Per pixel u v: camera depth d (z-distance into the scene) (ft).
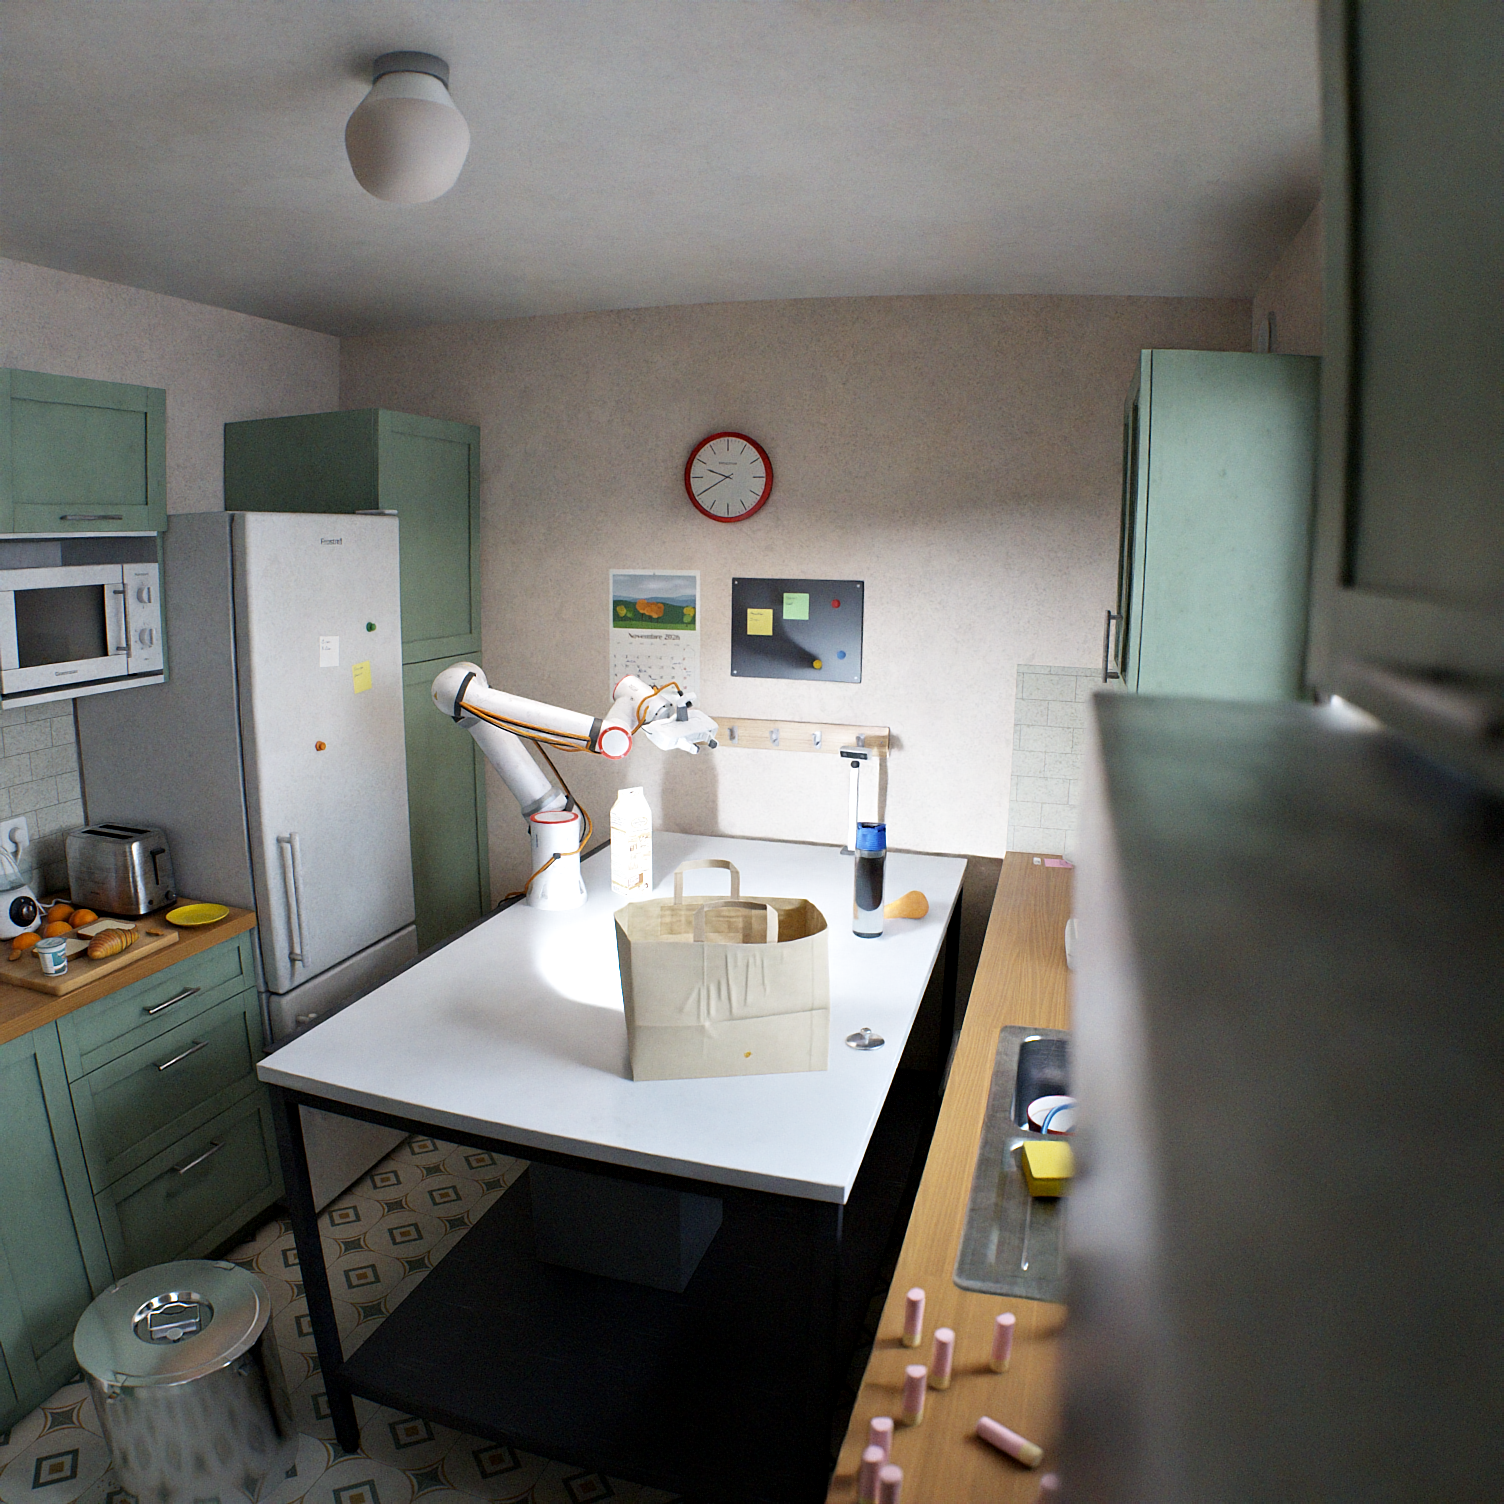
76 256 7.127
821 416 9.888
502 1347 6.237
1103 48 4.320
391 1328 6.314
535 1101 5.263
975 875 10.287
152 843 7.616
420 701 10.194
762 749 10.638
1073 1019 1.364
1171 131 5.210
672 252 8.179
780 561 10.248
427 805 10.434
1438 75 1.174
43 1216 5.955
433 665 10.325
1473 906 0.751
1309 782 1.213
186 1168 7.102
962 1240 4.179
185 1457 5.162
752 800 10.762
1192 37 4.109
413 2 3.947
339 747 8.581
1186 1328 0.322
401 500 9.594
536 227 7.414
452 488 10.413
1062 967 7.208
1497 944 0.668
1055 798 9.929
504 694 8.006
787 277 8.961
